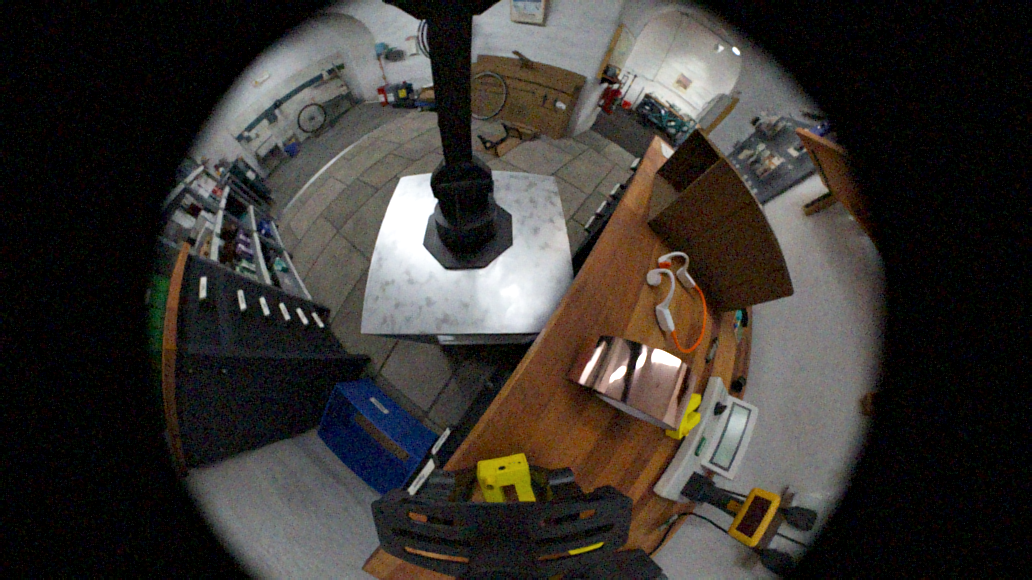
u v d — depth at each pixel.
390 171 1.117
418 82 1.119
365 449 0.700
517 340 0.894
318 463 0.406
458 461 0.157
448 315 0.352
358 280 0.953
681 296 0.235
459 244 0.343
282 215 0.862
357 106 1.353
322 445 0.515
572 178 1.334
